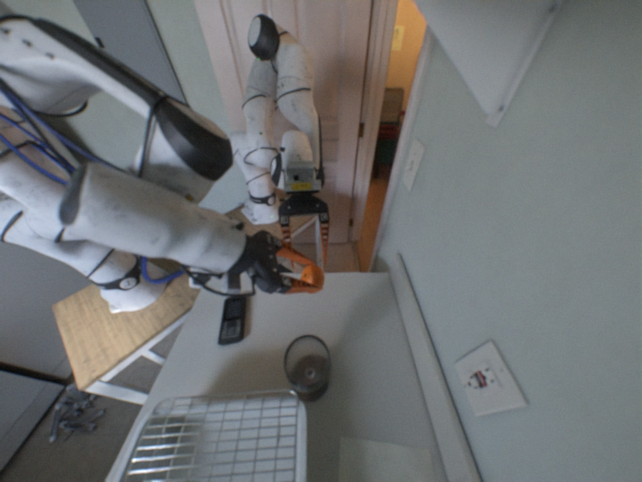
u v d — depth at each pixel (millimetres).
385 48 1066
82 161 1658
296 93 586
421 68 446
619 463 158
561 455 196
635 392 149
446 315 382
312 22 974
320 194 1637
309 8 943
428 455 373
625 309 154
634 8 149
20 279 1010
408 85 3638
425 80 458
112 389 589
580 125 181
